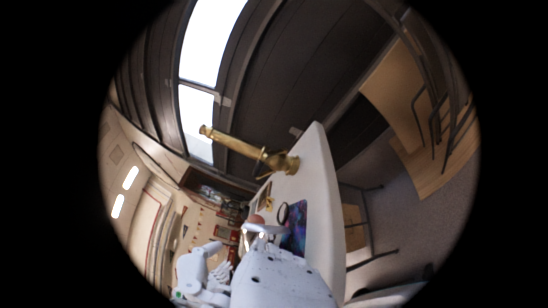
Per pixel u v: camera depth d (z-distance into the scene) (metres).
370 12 0.159
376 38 0.277
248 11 0.240
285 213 0.282
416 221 0.281
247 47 0.410
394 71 0.240
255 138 0.882
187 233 2.862
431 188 0.260
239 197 1.388
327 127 0.701
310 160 0.303
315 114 0.701
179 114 0.692
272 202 0.450
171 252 1.691
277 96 0.631
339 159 0.994
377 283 0.212
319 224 0.171
